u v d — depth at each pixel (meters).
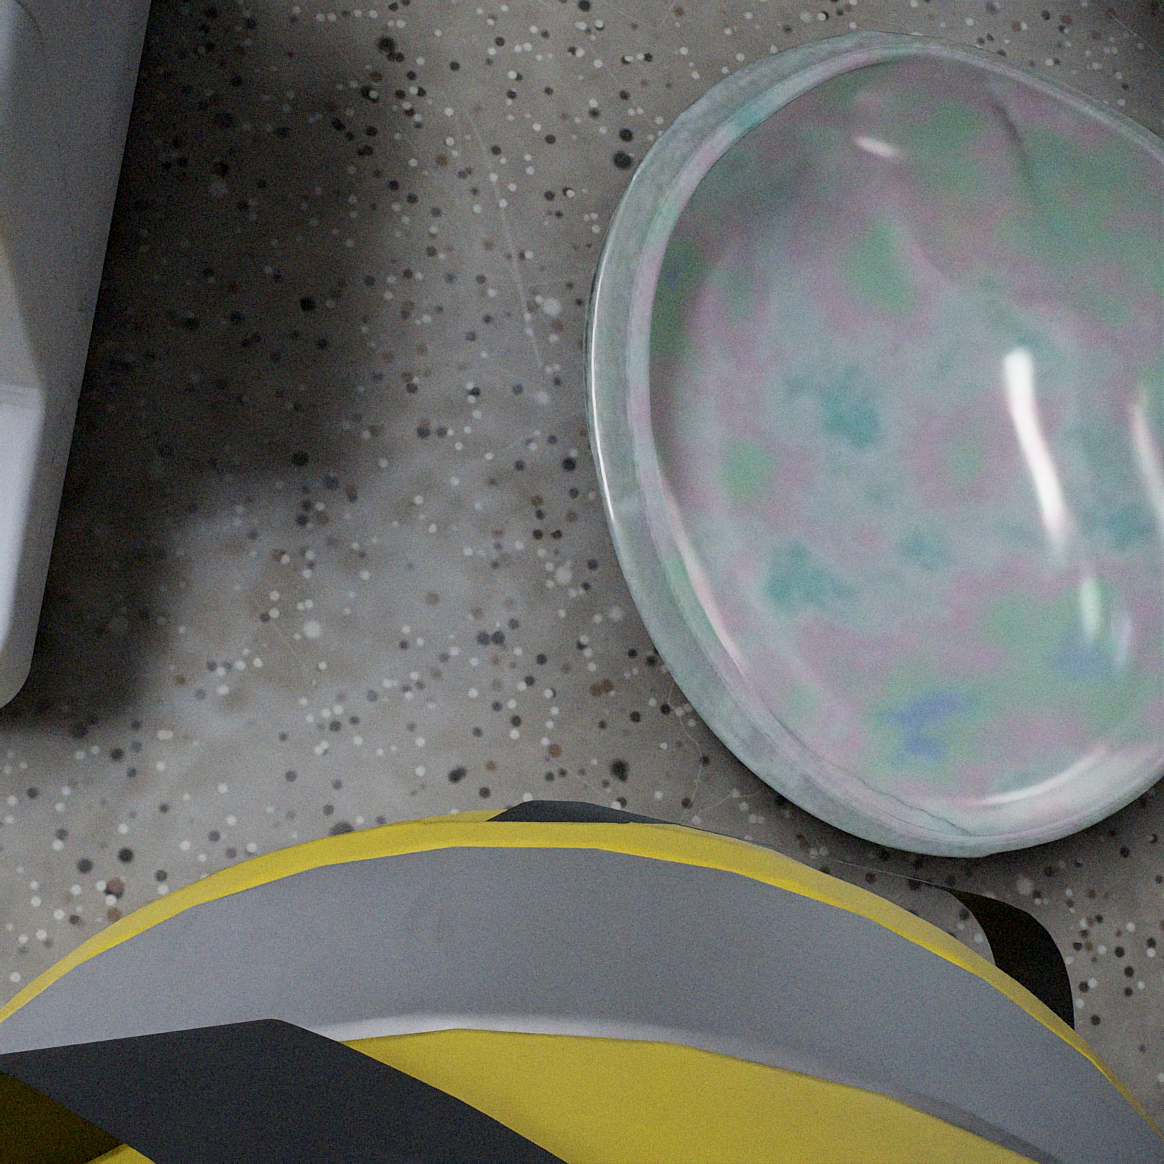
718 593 0.244
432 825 0.078
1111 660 0.245
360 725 0.240
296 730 0.238
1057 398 0.257
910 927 0.077
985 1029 0.067
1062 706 0.244
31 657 0.224
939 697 0.248
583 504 0.252
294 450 0.246
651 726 0.248
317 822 0.236
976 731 0.245
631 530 0.224
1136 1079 0.252
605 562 0.251
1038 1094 0.063
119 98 0.224
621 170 0.264
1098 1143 0.061
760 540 0.251
